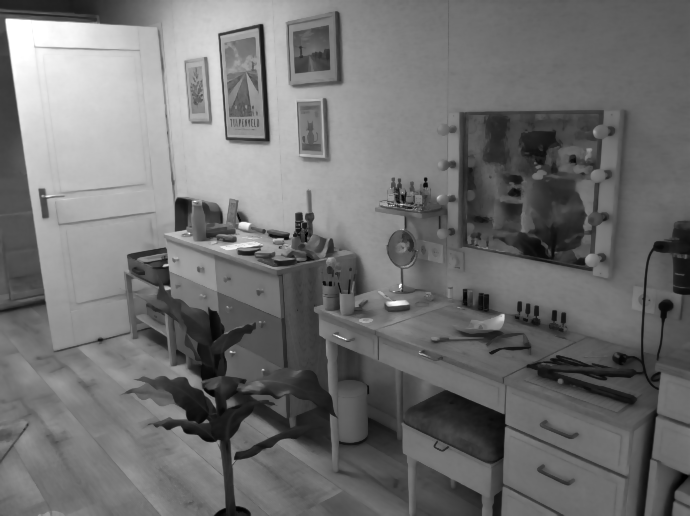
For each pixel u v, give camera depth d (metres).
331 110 2.975
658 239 1.882
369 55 2.710
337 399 2.603
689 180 1.783
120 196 4.239
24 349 4.192
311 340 2.905
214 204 3.973
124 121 4.175
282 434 2.042
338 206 3.061
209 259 3.219
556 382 1.761
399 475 2.644
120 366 3.870
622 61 1.872
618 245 1.984
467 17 2.279
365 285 3.006
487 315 2.348
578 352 1.975
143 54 4.180
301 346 2.871
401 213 2.513
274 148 3.408
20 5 5.232
